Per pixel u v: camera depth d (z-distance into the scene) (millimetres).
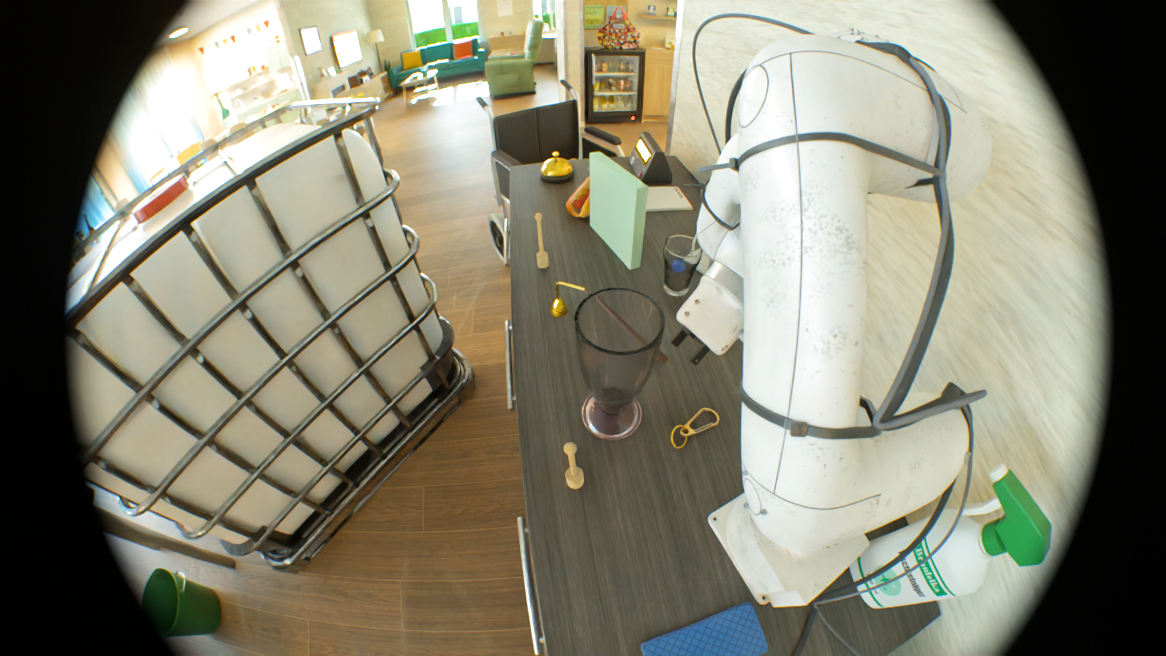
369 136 788
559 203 822
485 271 2055
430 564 1066
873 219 387
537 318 588
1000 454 220
